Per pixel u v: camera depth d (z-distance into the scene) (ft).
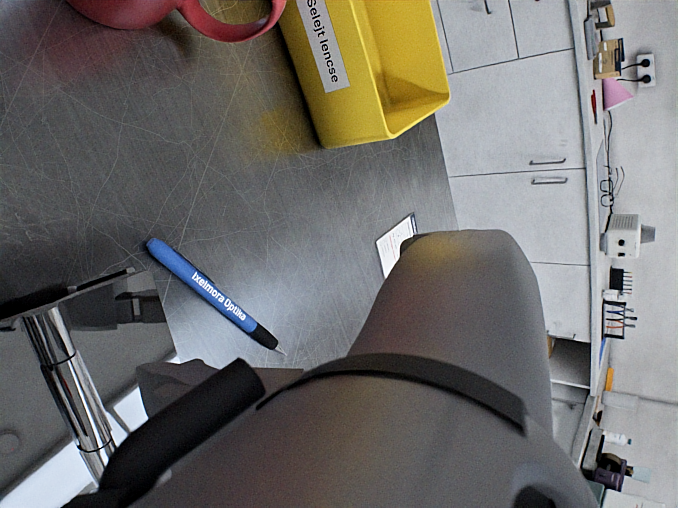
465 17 4.720
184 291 0.820
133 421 0.651
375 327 0.261
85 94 0.650
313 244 1.104
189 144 0.810
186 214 0.815
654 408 7.921
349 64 0.905
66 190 0.640
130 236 0.730
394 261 1.408
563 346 7.602
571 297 5.903
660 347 7.422
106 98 0.678
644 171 6.091
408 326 0.246
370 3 1.173
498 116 5.156
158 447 0.176
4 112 0.558
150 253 0.749
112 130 0.692
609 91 5.322
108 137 0.687
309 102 1.031
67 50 0.619
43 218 0.616
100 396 0.609
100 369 0.608
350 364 0.187
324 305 1.153
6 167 0.568
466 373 0.179
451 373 0.175
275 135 0.981
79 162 0.653
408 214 1.482
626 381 8.290
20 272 0.593
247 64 0.905
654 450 7.151
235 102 0.888
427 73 1.194
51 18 0.592
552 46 4.342
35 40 0.579
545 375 0.232
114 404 0.626
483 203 5.961
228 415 0.197
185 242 0.816
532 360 0.225
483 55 4.850
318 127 1.059
